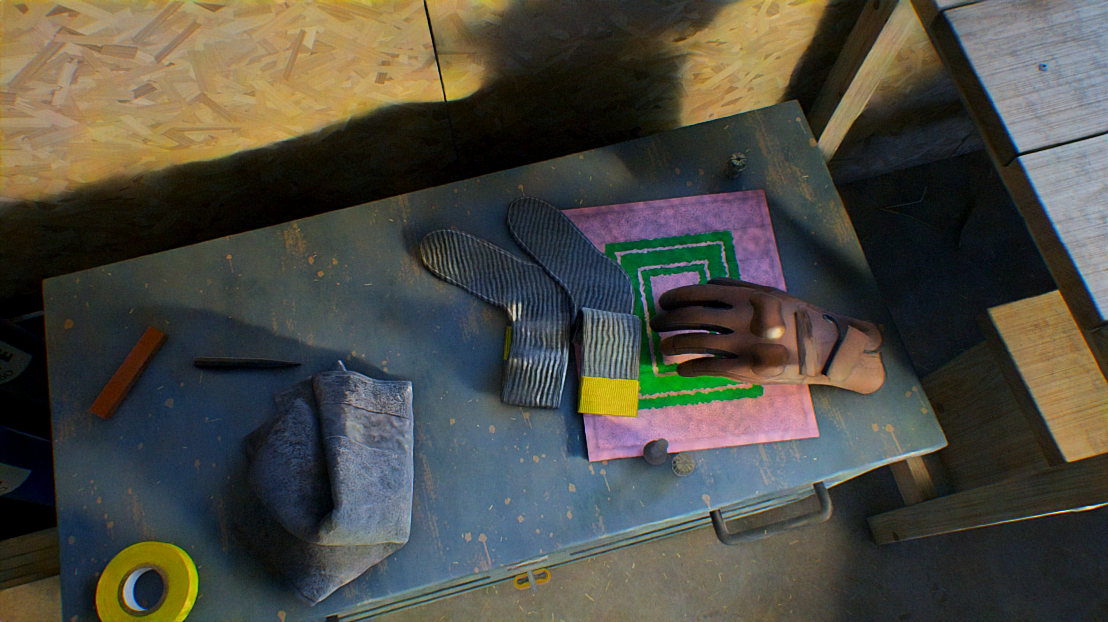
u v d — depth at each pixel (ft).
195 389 2.790
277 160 3.337
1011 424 3.818
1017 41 2.517
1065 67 2.483
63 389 2.799
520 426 2.727
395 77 3.043
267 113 3.047
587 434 2.699
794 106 3.121
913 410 2.722
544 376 2.704
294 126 3.159
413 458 2.698
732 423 2.702
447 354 2.816
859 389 2.660
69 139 2.906
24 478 3.365
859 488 4.489
